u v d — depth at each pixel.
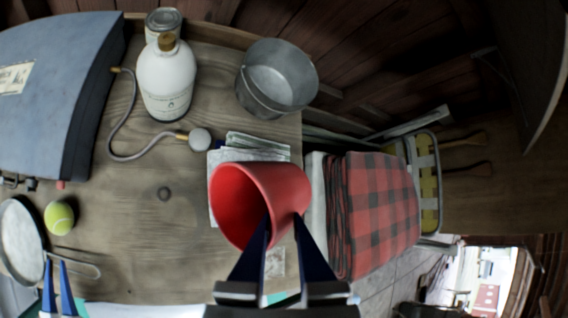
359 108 0.887
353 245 0.444
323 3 0.372
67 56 0.156
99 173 0.279
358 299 1.582
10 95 0.088
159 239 0.325
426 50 0.438
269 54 0.426
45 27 0.109
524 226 0.369
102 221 0.273
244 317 0.082
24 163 0.121
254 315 0.083
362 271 0.450
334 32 0.476
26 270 0.140
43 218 0.198
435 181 0.695
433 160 0.705
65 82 0.161
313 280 0.108
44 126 0.144
